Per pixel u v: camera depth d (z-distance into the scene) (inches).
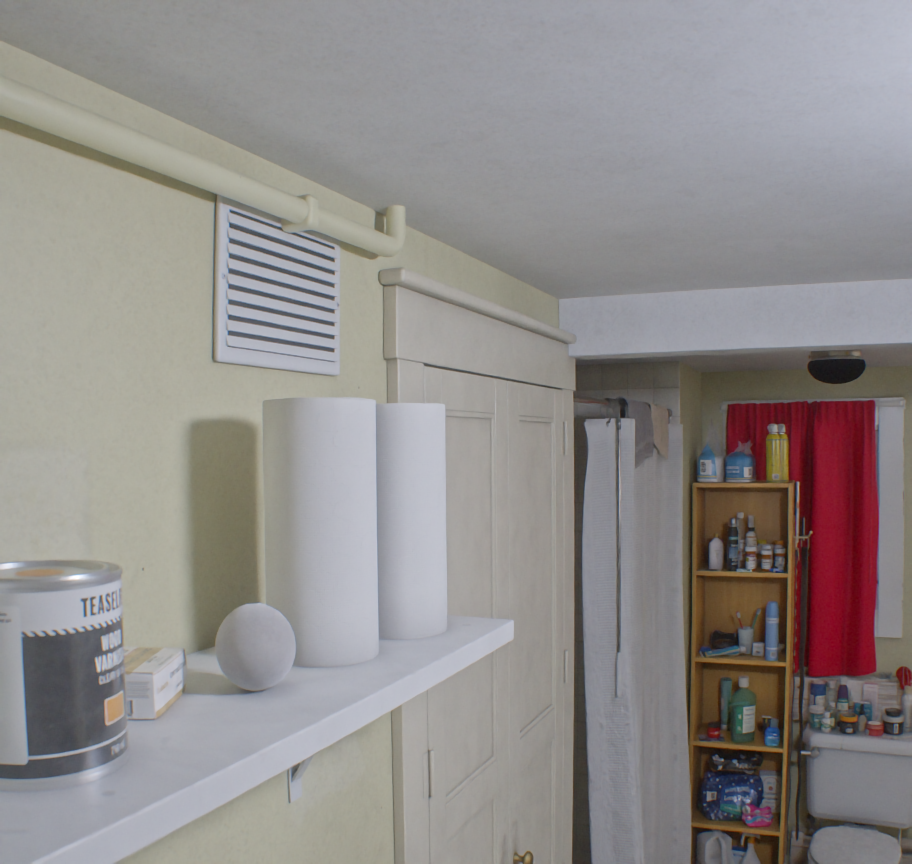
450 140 35.89
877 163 37.58
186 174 30.68
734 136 34.90
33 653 18.80
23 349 25.90
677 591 132.78
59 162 27.09
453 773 54.39
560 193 43.88
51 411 26.94
